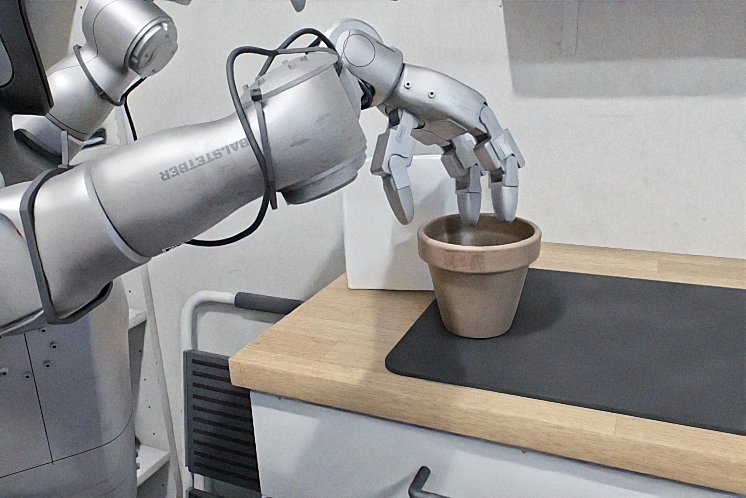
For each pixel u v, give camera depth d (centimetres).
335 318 66.1
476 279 55.6
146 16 57.2
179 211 34.6
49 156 64.7
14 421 44.0
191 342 119.1
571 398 49.1
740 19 71.5
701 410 46.9
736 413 46.3
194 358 114.1
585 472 48.4
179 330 123.2
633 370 52.8
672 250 81.9
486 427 49.3
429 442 53.5
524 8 80.4
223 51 100.3
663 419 46.3
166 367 128.0
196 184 34.2
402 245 70.5
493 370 53.7
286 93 34.5
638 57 76.8
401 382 53.2
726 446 43.4
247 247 110.2
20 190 35.0
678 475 44.1
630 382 51.0
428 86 51.9
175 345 125.0
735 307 63.9
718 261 77.9
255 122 34.1
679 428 45.5
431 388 52.1
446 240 63.4
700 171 77.9
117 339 47.7
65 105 58.2
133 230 34.7
